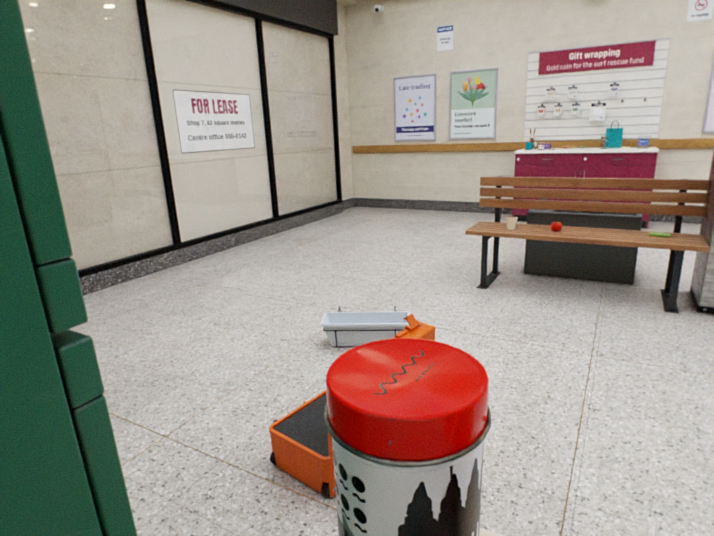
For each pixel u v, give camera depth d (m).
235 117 5.051
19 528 0.184
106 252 3.928
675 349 2.446
